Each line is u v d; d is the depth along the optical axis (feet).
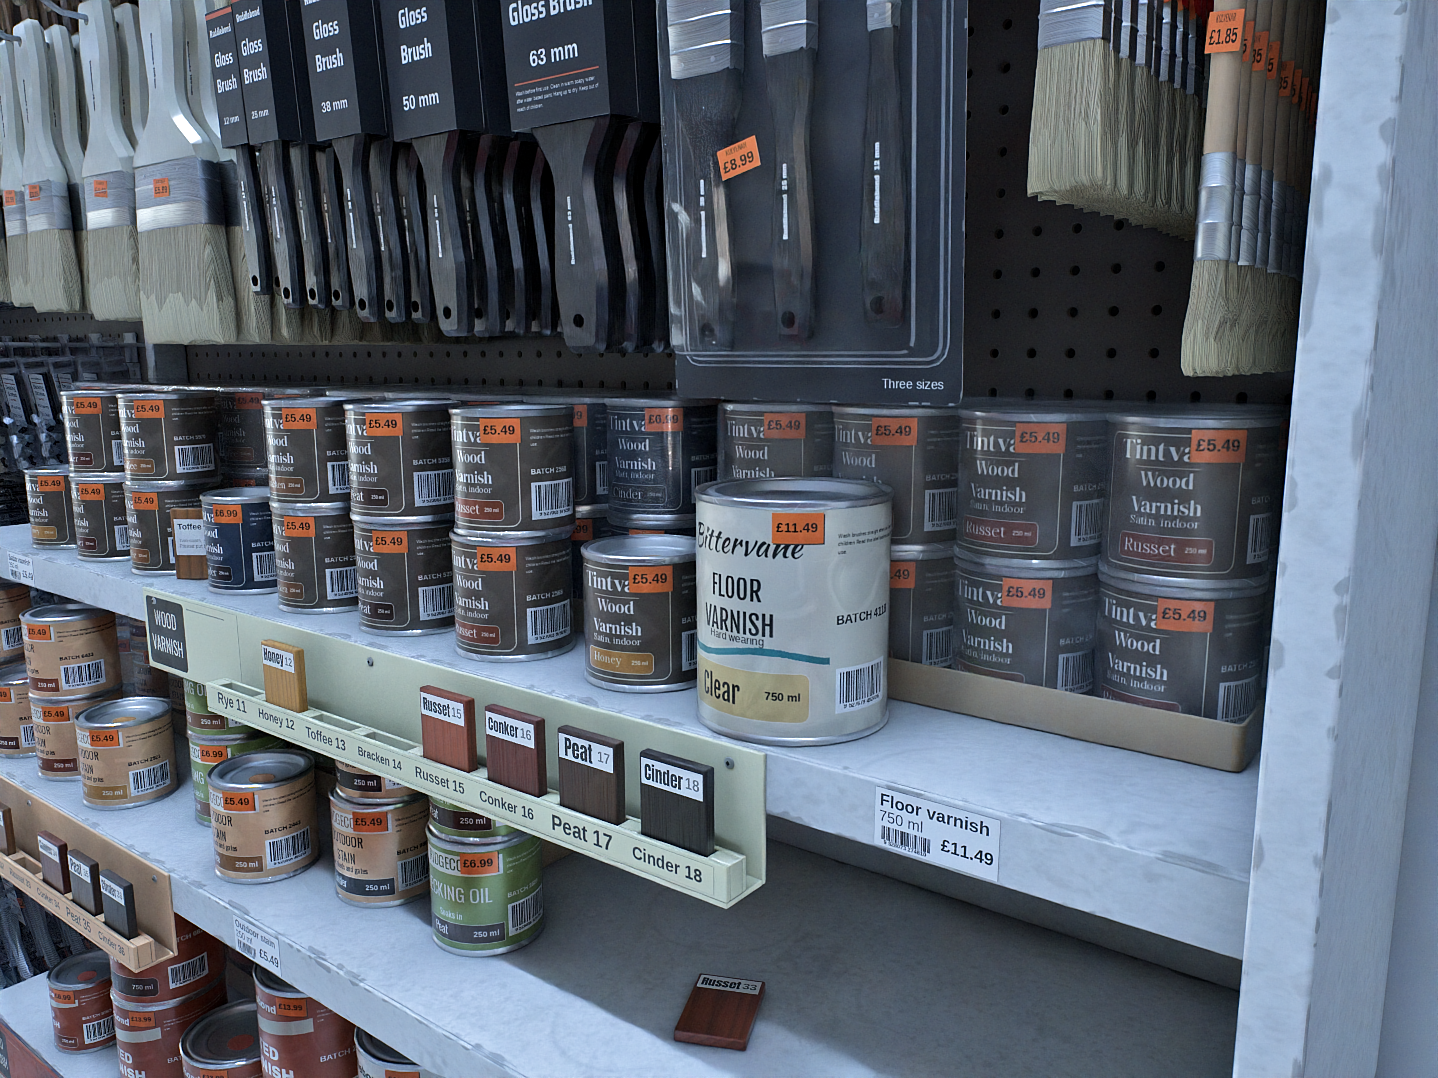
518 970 2.253
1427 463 1.555
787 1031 2.047
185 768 3.354
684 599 1.961
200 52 2.589
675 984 2.201
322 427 2.503
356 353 3.670
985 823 1.470
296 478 2.514
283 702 2.379
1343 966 1.338
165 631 2.850
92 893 2.772
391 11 2.037
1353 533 1.020
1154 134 1.470
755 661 1.693
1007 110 2.211
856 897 2.548
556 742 1.970
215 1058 3.087
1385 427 1.109
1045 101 1.331
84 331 4.889
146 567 3.021
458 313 2.115
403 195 2.287
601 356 2.988
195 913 2.626
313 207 2.361
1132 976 2.223
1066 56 1.309
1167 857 1.330
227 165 2.582
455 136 2.028
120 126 2.832
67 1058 3.662
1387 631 1.344
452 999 2.153
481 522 2.124
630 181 1.942
